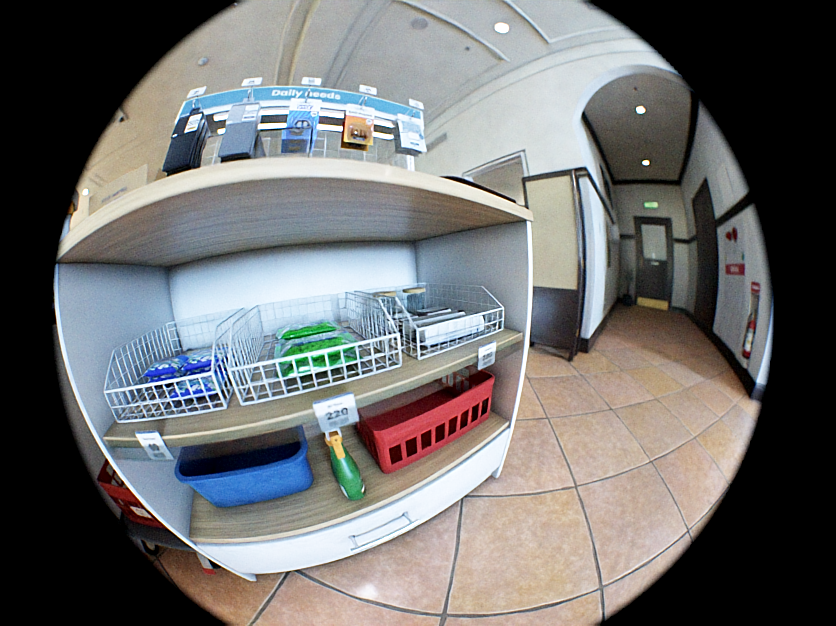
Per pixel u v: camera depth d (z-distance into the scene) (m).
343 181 0.206
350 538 0.284
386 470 0.403
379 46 0.907
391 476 0.399
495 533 0.395
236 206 0.192
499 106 1.573
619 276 3.549
